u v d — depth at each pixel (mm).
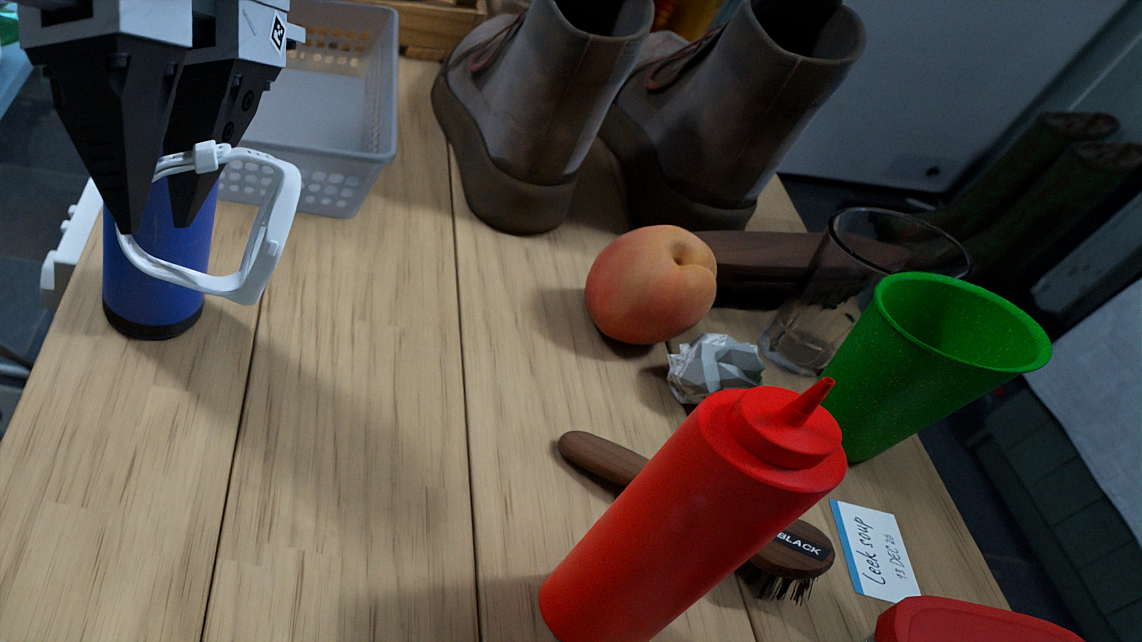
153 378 556
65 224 739
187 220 324
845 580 463
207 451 515
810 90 554
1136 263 1766
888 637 367
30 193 2225
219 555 466
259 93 321
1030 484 1525
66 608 442
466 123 726
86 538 471
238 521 481
